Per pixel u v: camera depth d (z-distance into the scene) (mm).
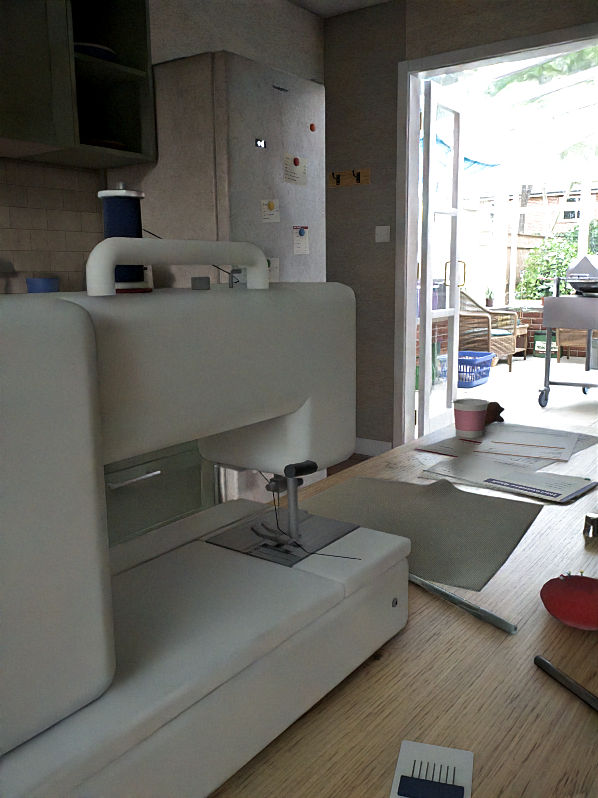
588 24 3063
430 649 568
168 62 2475
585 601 587
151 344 377
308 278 2825
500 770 430
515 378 6855
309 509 903
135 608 462
